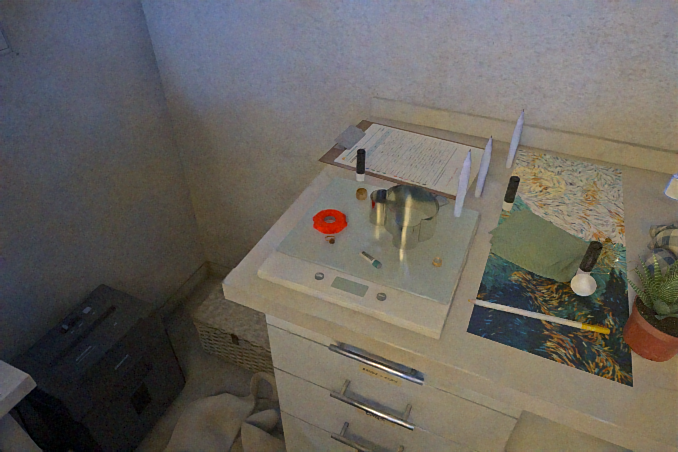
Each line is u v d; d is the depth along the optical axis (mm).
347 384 900
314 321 692
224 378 1613
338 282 709
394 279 709
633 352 636
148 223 1591
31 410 1346
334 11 1105
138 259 1592
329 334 696
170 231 1709
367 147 1070
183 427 1347
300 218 835
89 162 1307
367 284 706
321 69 1210
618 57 918
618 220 861
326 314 688
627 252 795
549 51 963
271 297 715
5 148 1084
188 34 1323
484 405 773
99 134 1313
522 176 978
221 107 1433
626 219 867
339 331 680
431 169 995
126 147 1415
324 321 681
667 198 919
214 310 1594
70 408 1125
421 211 841
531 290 723
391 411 909
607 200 910
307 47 1190
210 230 1837
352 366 873
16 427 777
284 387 1042
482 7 967
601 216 870
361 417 974
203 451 1303
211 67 1358
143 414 1399
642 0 850
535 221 835
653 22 862
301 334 882
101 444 1260
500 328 665
